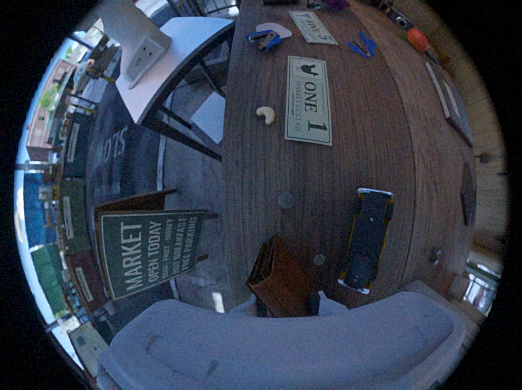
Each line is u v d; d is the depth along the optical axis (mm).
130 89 239
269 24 159
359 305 179
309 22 149
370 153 164
